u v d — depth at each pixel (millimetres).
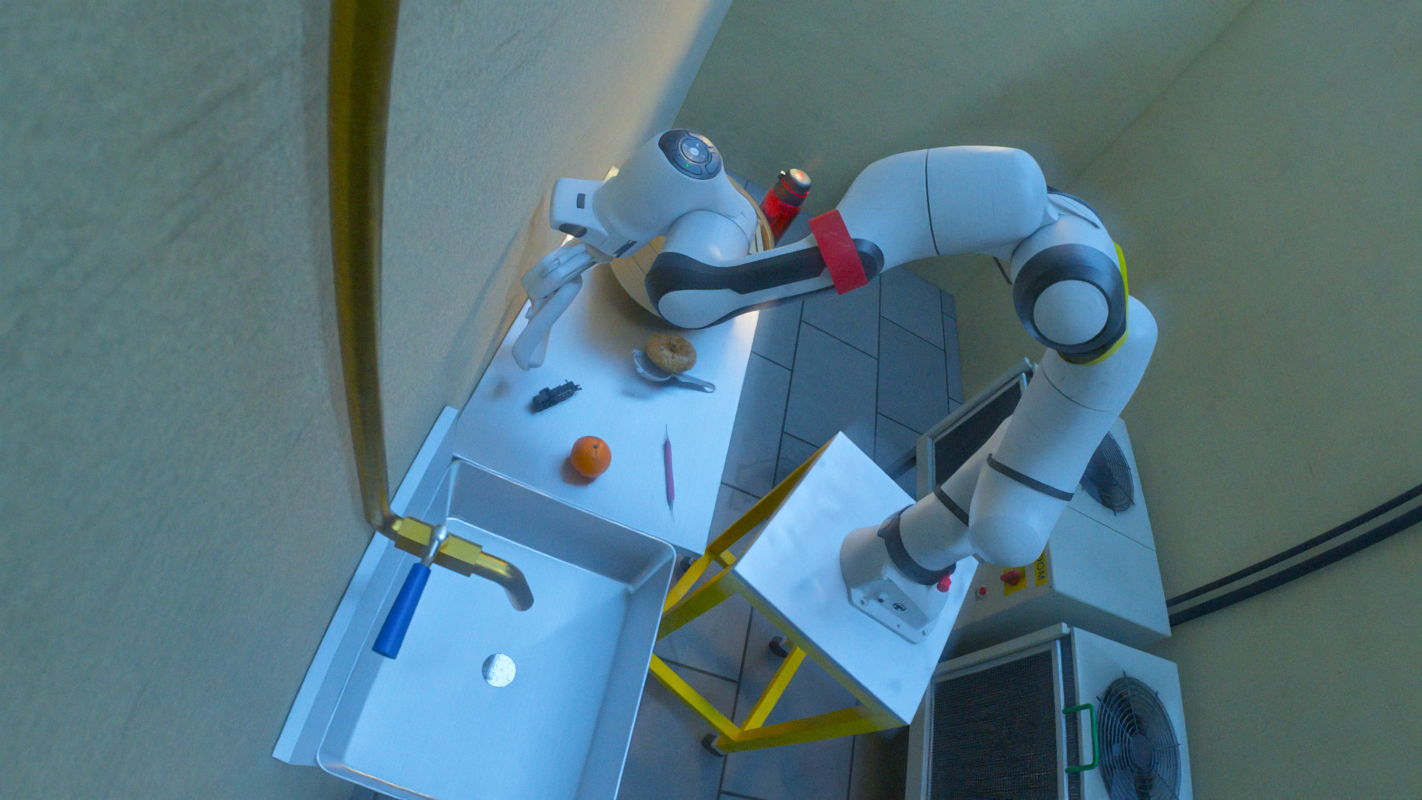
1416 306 1047
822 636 925
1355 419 1140
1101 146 2467
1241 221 1657
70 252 111
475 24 296
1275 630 1152
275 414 276
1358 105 1298
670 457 936
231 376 220
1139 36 2059
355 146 183
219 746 316
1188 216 1890
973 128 2549
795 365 2414
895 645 975
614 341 1015
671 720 1507
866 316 2808
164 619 217
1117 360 581
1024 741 1152
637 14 700
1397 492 988
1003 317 2778
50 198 97
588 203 692
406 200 331
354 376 289
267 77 161
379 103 175
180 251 158
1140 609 1336
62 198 101
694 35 1549
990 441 838
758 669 1690
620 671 870
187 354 183
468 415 829
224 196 169
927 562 890
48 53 78
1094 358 591
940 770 1348
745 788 1489
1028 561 709
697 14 1343
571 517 857
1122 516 1501
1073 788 1005
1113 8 2005
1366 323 1172
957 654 1602
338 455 397
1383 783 775
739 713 1596
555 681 876
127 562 179
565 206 679
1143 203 2135
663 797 1391
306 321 272
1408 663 836
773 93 2600
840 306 2756
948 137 2608
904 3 2193
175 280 161
